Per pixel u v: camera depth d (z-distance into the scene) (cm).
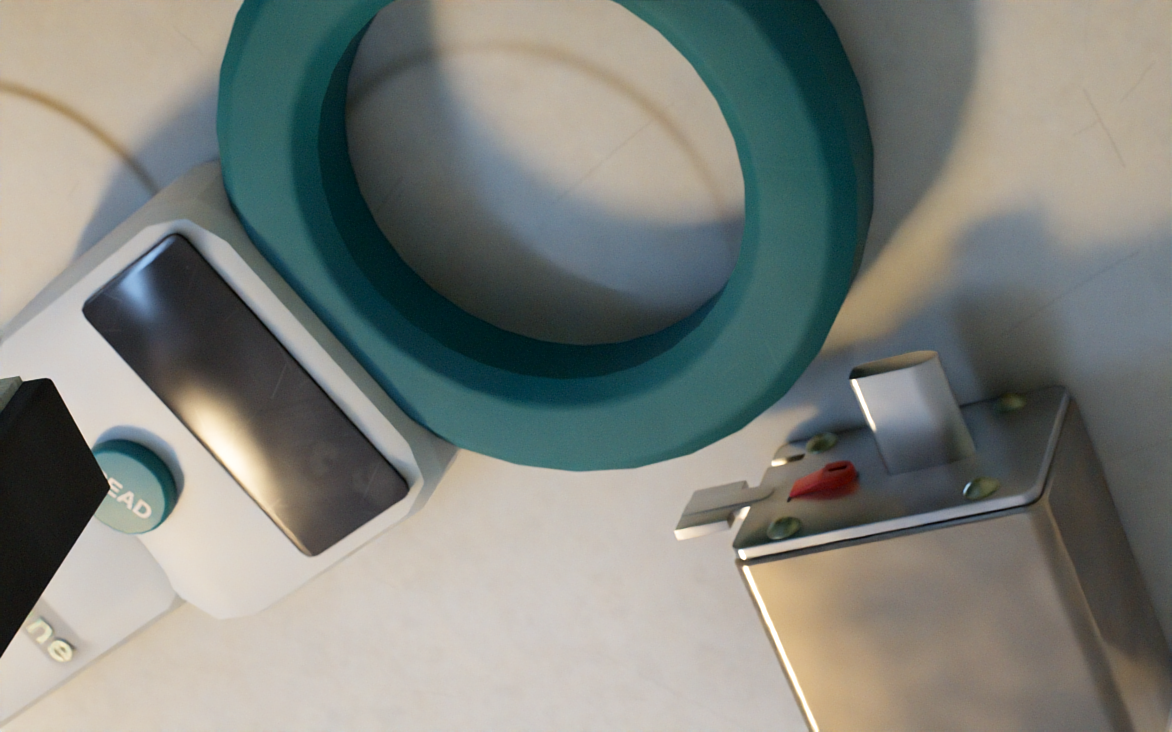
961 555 35.6
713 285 38.2
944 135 36.0
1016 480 35.3
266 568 40.1
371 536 39.4
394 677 43.6
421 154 38.6
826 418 38.7
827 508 36.8
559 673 42.5
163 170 40.1
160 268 37.9
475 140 38.3
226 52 36.7
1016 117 35.6
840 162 34.6
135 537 40.6
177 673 45.0
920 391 36.1
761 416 39.0
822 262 35.2
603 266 38.6
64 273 40.1
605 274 38.7
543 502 41.0
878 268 37.3
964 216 36.5
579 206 38.3
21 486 13.7
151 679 45.2
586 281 38.8
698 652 41.5
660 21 34.3
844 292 35.7
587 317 39.1
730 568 40.5
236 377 38.5
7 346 39.7
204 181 38.4
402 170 38.9
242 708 44.9
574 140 37.8
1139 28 34.5
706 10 34.0
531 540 41.4
